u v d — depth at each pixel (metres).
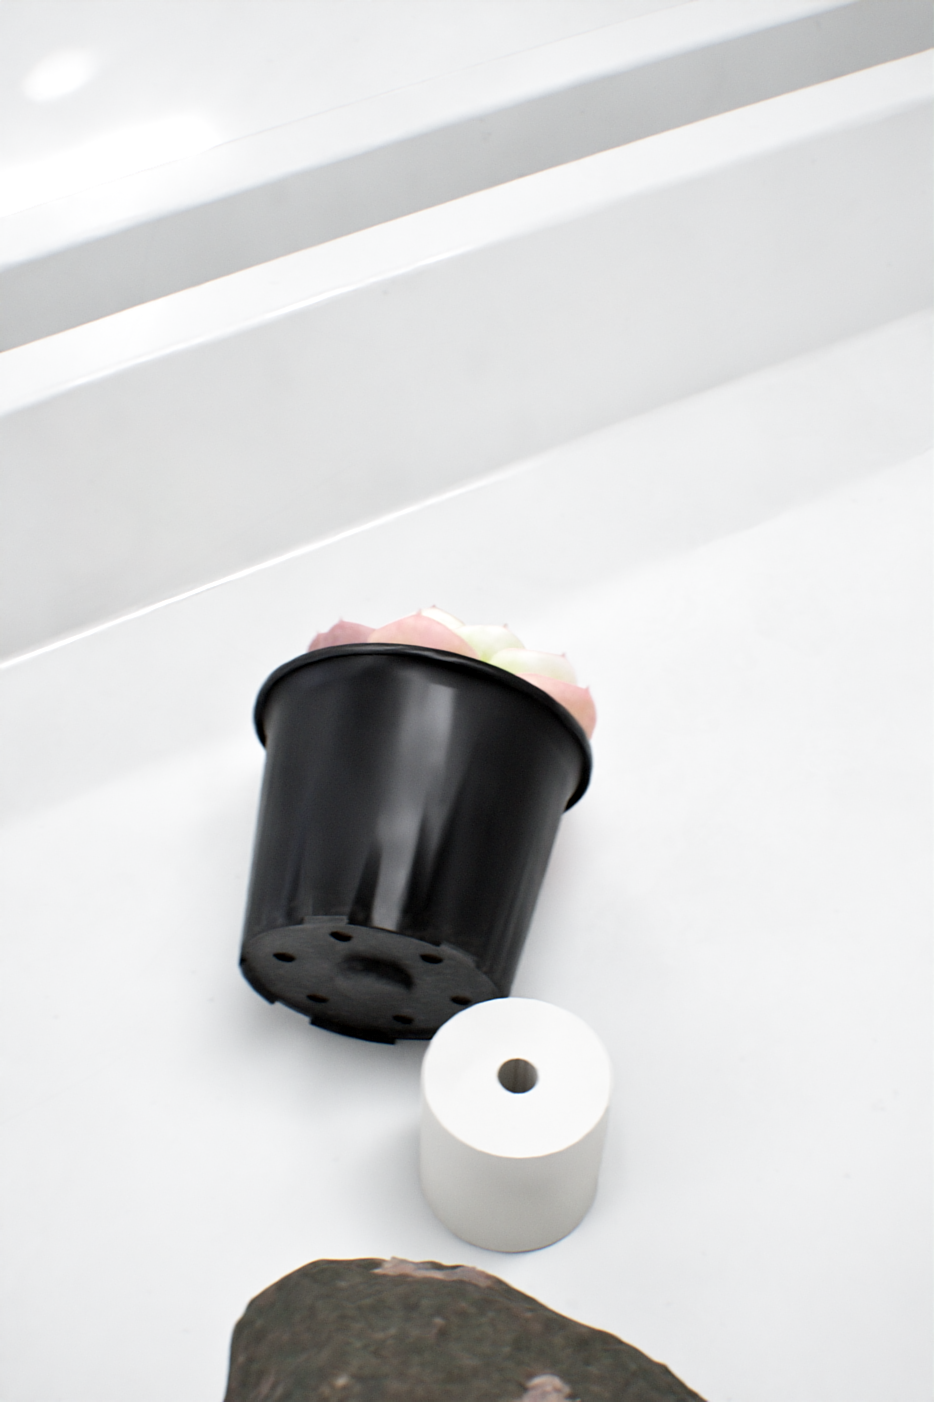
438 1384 0.612
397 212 1.030
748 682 0.935
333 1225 0.786
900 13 1.103
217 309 0.936
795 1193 0.799
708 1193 0.798
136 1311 0.764
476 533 0.978
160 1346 0.757
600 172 0.996
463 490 0.992
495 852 0.782
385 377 0.964
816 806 0.899
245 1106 0.812
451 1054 0.760
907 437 1.022
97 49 1.173
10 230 0.962
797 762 0.911
